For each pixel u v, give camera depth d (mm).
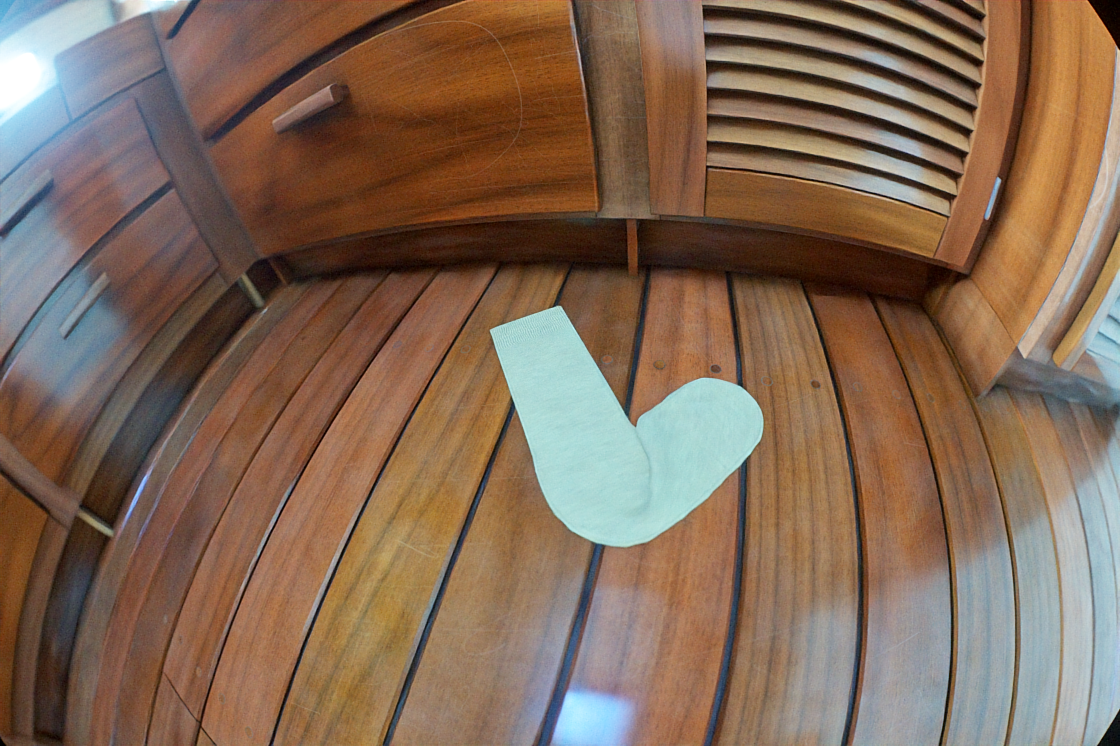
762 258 408
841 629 168
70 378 226
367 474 326
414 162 359
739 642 186
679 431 301
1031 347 146
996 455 191
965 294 255
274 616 232
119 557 266
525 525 273
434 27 231
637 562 241
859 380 297
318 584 254
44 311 170
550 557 254
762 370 330
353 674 200
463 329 443
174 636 201
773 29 171
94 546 259
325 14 212
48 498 168
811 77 193
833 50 158
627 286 447
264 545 287
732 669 176
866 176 233
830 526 220
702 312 396
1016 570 115
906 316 338
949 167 171
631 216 374
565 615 223
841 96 189
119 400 332
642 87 262
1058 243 88
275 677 192
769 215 302
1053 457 145
